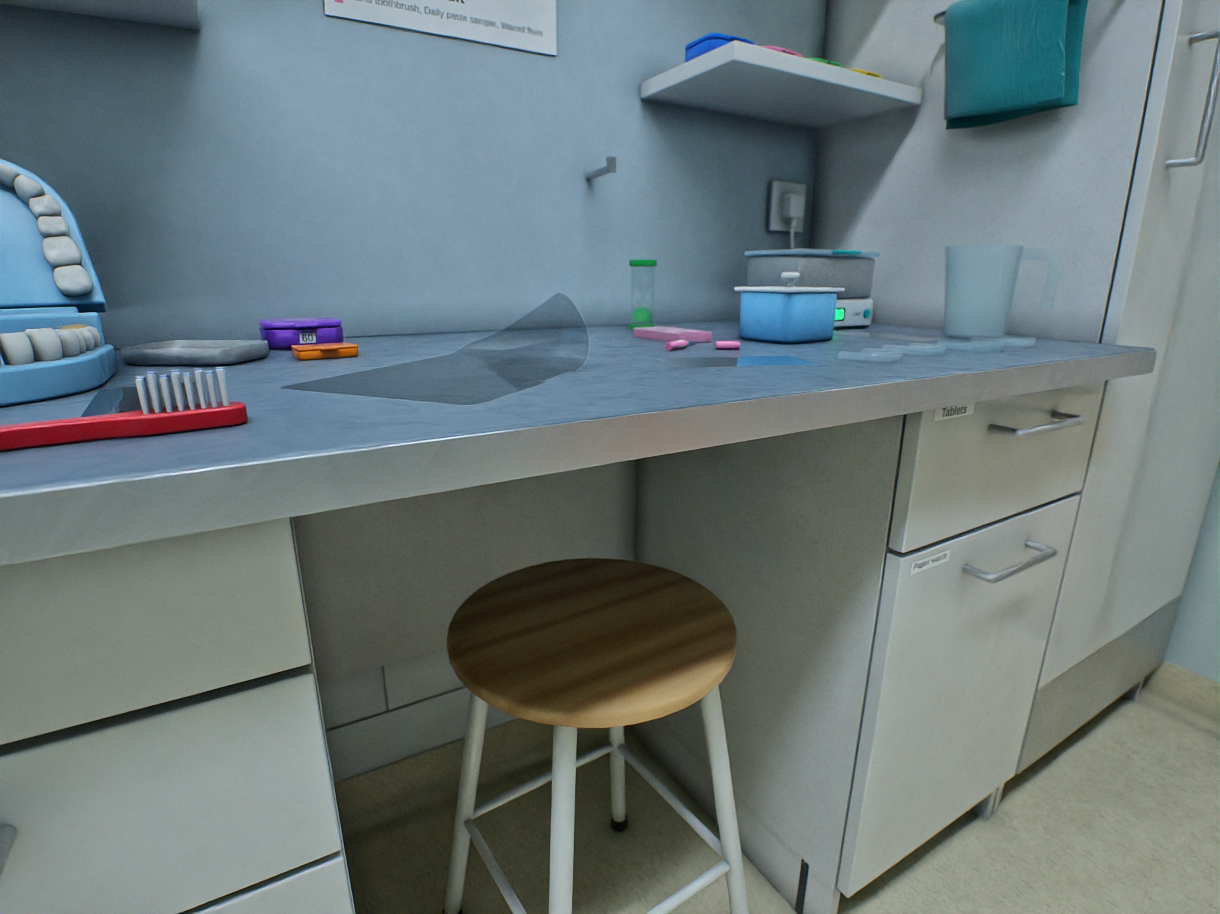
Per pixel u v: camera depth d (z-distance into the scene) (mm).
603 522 1063
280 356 621
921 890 889
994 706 858
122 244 670
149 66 645
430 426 332
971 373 543
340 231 777
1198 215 828
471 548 949
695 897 883
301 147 733
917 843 840
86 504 246
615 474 1052
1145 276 784
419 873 917
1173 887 881
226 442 300
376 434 315
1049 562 836
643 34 915
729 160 1045
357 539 857
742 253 1106
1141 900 863
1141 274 777
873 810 749
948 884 897
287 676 355
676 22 937
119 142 647
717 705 669
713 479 893
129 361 554
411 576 911
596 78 895
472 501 931
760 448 802
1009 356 644
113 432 304
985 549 732
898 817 789
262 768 356
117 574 297
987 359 618
